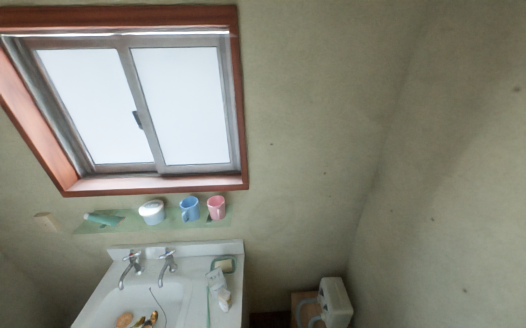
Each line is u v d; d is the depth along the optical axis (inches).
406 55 23.73
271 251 41.02
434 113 21.07
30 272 40.50
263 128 27.45
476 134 17.11
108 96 28.18
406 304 26.21
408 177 25.06
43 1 19.63
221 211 30.01
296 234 38.77
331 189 33.53
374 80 24.99
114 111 29.26
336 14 21.36
